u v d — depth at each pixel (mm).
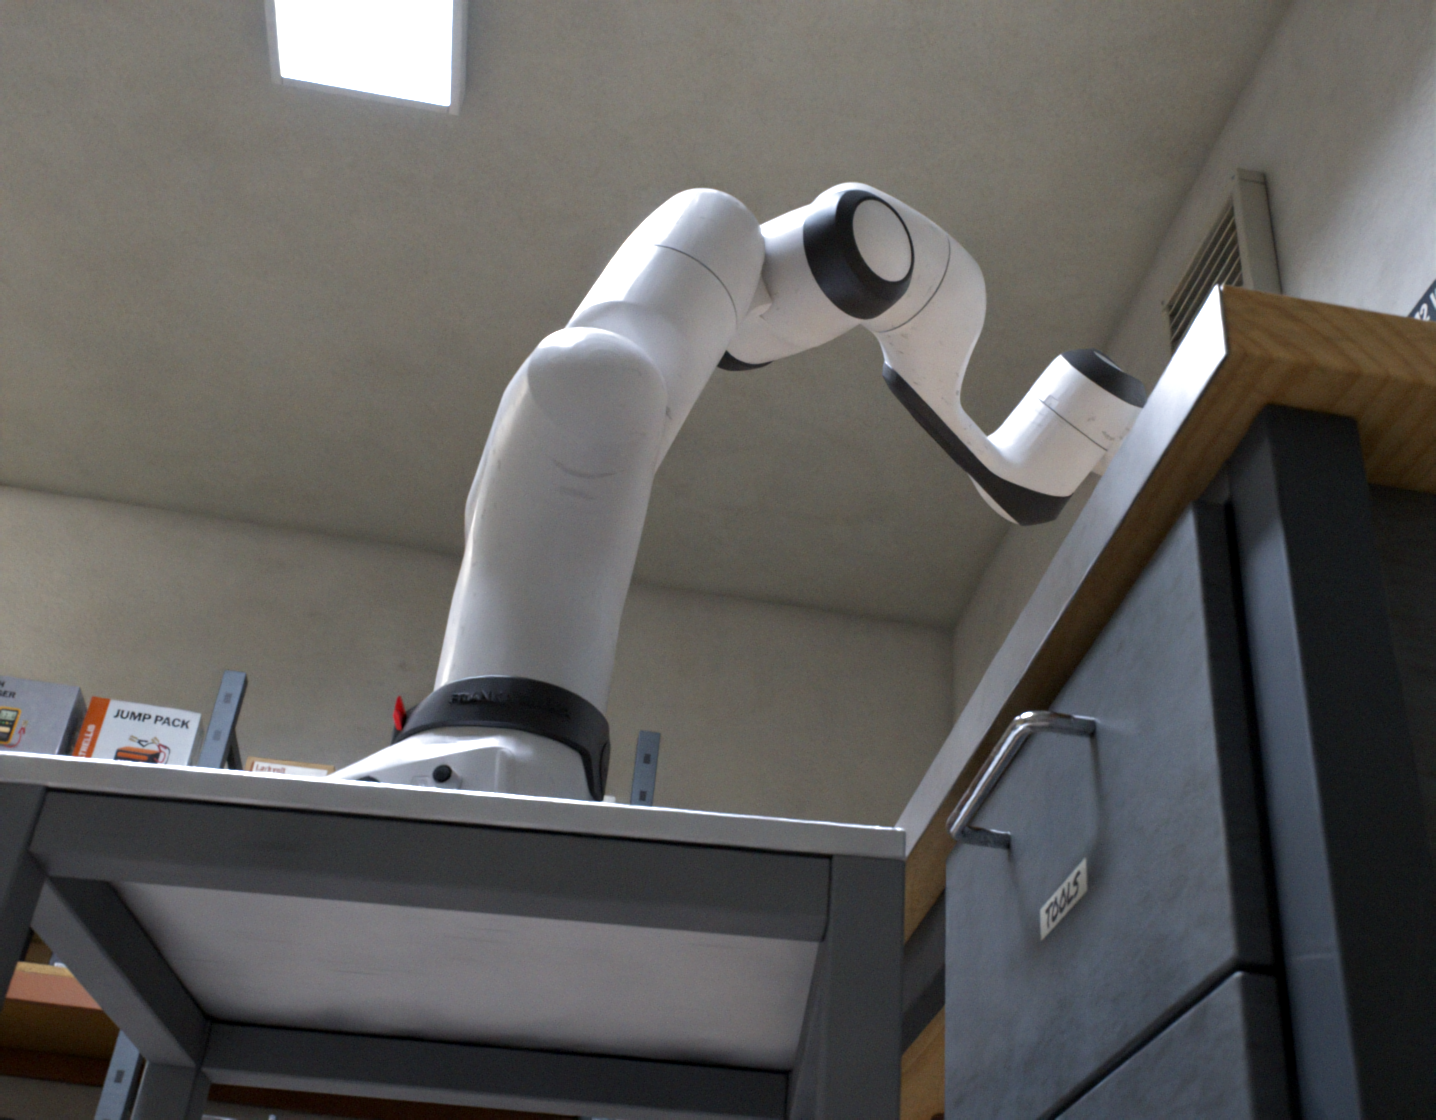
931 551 3666
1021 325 3039
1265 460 746
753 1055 1062
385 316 3159
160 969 986
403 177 2855
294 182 2886
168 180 2906
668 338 1183
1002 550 3591
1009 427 1617
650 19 2539
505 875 782
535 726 977
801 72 2600
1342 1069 593
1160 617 797
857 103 2642
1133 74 2552
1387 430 768
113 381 3394
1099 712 865
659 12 2527
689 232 1239
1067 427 1583
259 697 3555
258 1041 1081
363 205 2919
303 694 3576
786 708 3746
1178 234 2760
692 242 1233
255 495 3696
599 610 1049
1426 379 739
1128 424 1621
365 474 3595
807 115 2671
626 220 2898
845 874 785
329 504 3702
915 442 3350
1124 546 861
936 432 1544
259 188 2904
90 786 799
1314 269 2192
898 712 3787
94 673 3525
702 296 1213
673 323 1187
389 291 3100
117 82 2729
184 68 2693
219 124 2788
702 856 790
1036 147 2688
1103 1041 784
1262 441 753
